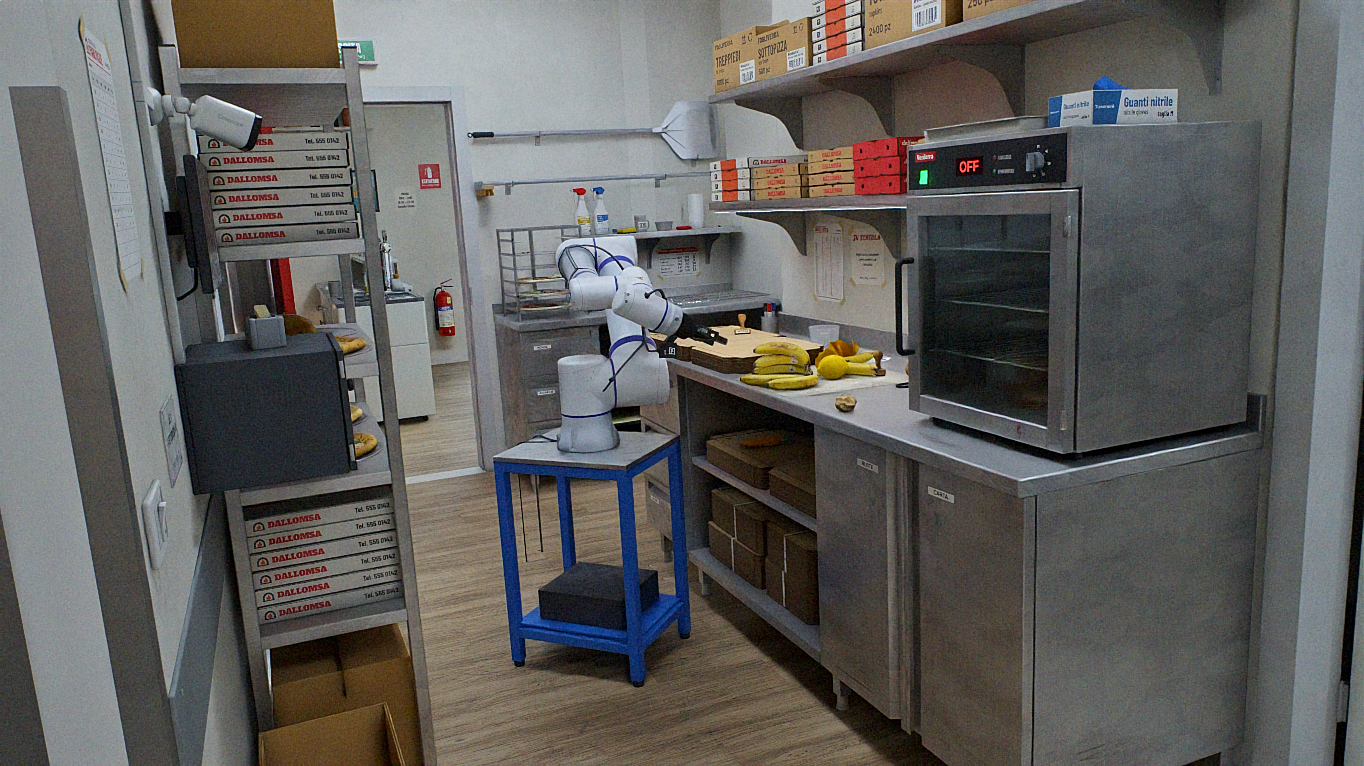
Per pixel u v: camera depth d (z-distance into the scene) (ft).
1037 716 6.551
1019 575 6.356
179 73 6.081
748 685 9.762
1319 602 7.012
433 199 31.126
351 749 6.943
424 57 16.797
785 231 13.231
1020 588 6.363
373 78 16.533
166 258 5.191
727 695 9.588
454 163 17.406
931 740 7.528
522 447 10.322
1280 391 6.867
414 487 17.566
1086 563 6.510
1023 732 6.532
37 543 3.237
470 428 22.137
